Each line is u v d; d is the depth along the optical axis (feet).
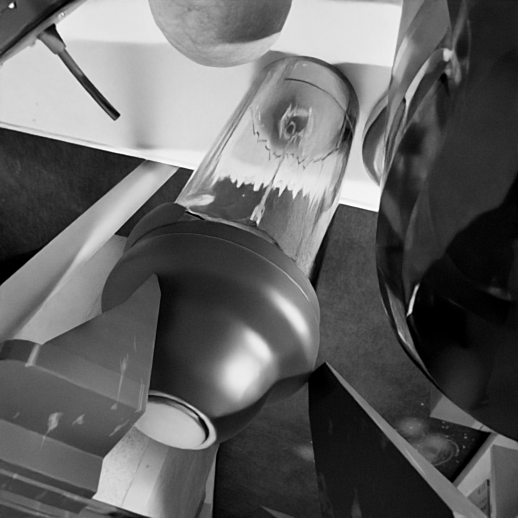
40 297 0.893
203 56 0.823
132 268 0.592
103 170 5.322
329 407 0.614
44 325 4.884
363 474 0.537
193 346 0.540
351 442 0.567
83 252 1.015
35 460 0.317
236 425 0.571
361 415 0.570
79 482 0.325
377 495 0.514
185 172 5.069
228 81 1.118
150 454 4.282
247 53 0.816
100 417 0.324
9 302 0.833
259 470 8.546
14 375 0.300
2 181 5.813
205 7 0.756
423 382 6.107
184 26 0.787
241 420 0.572
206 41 0.788
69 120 1.292
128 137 1.279
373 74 1.028
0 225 6.309
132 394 0.326
